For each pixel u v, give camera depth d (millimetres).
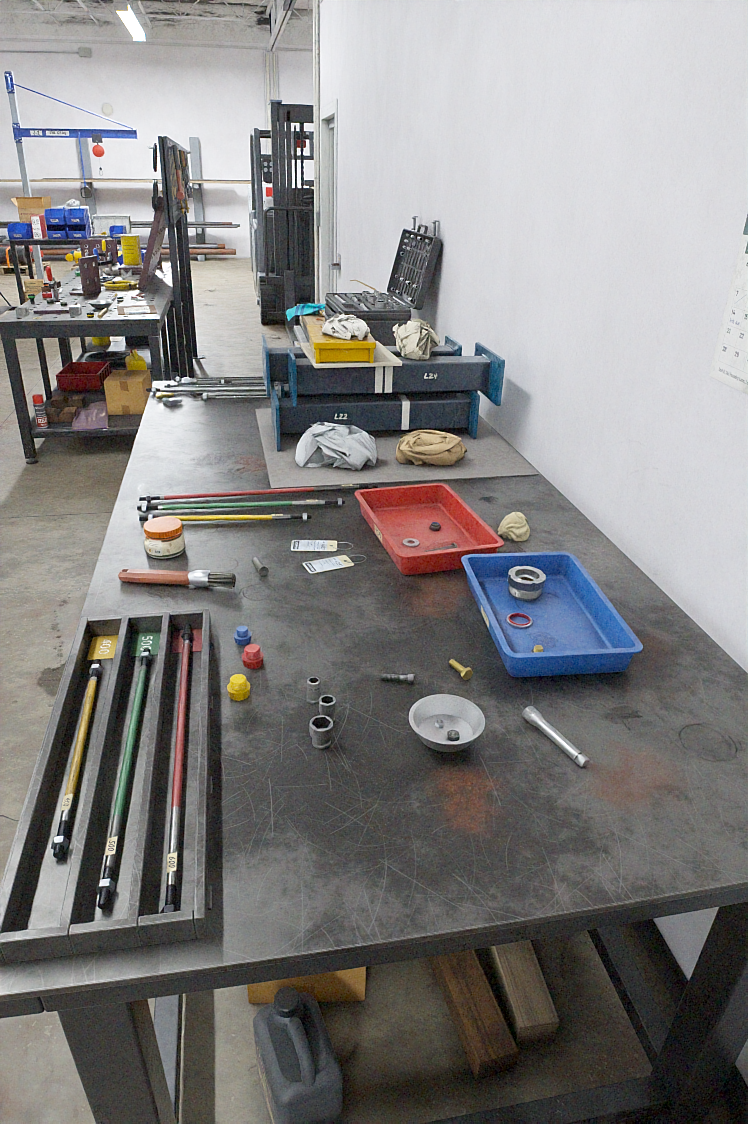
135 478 1944
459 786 994
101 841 895
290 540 1641
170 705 1128
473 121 2568
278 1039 1326
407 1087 1463
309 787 986
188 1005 1600
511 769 1025
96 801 926
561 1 1850
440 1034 1560
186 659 1211
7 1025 1543
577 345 1913
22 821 873
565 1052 1529
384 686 1185
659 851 903
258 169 8340
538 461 2216
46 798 947
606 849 904
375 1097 1445
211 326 8551
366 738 1075
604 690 1189
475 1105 1435
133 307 4527
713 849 906
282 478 1958
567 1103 1295
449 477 1995
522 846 906
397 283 3499
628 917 873
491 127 2402
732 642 1369
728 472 1349
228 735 1072
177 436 2254
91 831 886
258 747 1052
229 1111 1414
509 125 2252
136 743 1052
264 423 2377
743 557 1323
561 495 1913
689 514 1479
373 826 929
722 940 1128
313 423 2206
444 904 831
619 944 1579
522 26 2099
